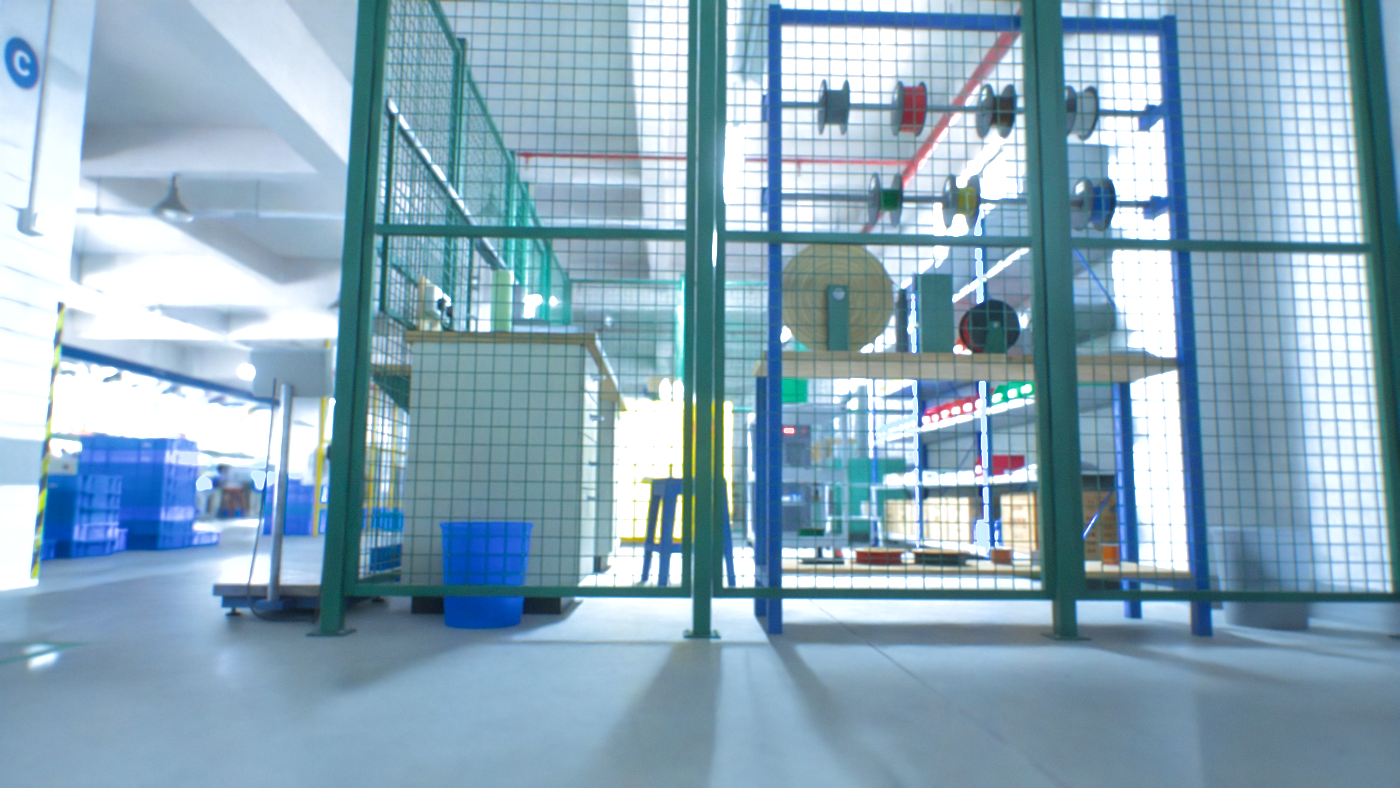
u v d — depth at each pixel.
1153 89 3.546
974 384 6.301
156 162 7.916
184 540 6.131
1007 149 5.740
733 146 4.923
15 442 3.408
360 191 2.537
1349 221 2.827
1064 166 2.626
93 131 7.932
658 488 3.949
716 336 2.529
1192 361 2.617
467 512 2.854
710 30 2.631
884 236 2.582
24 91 3.429
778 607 2.491
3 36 3.318
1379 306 2.604
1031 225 2.602
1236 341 3.307
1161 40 2.759
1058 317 2.558
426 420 2.886
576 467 2.883
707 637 2.392
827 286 2.825
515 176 4.955
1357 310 2.789
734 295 12.470
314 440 25.338
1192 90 3.424
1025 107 2.658
